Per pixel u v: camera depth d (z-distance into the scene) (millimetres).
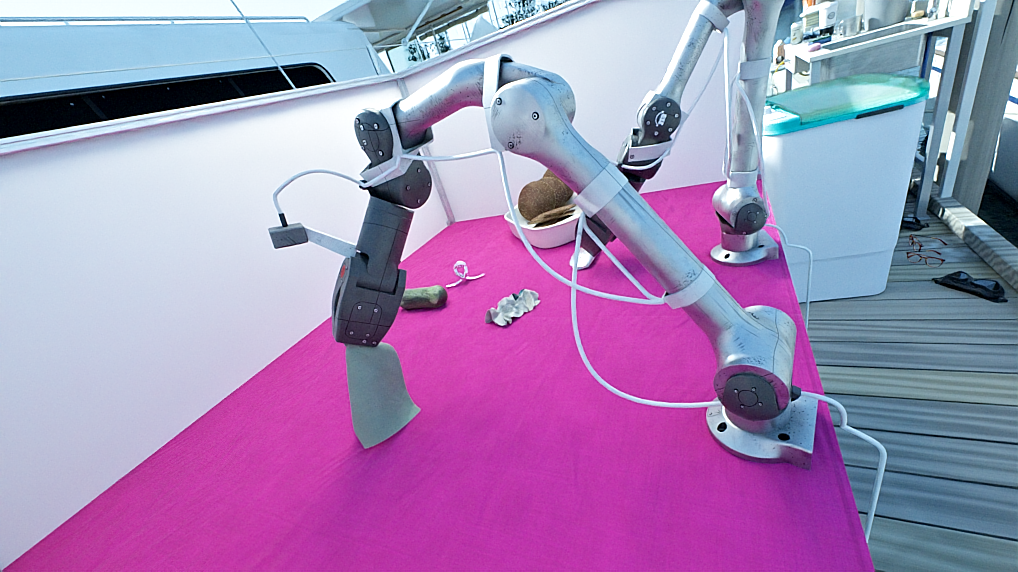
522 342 766
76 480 701
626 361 636
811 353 545
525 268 1063
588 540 416
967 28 1918
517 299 884
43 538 665
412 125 490
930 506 1004
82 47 2173
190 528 590
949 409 1198
